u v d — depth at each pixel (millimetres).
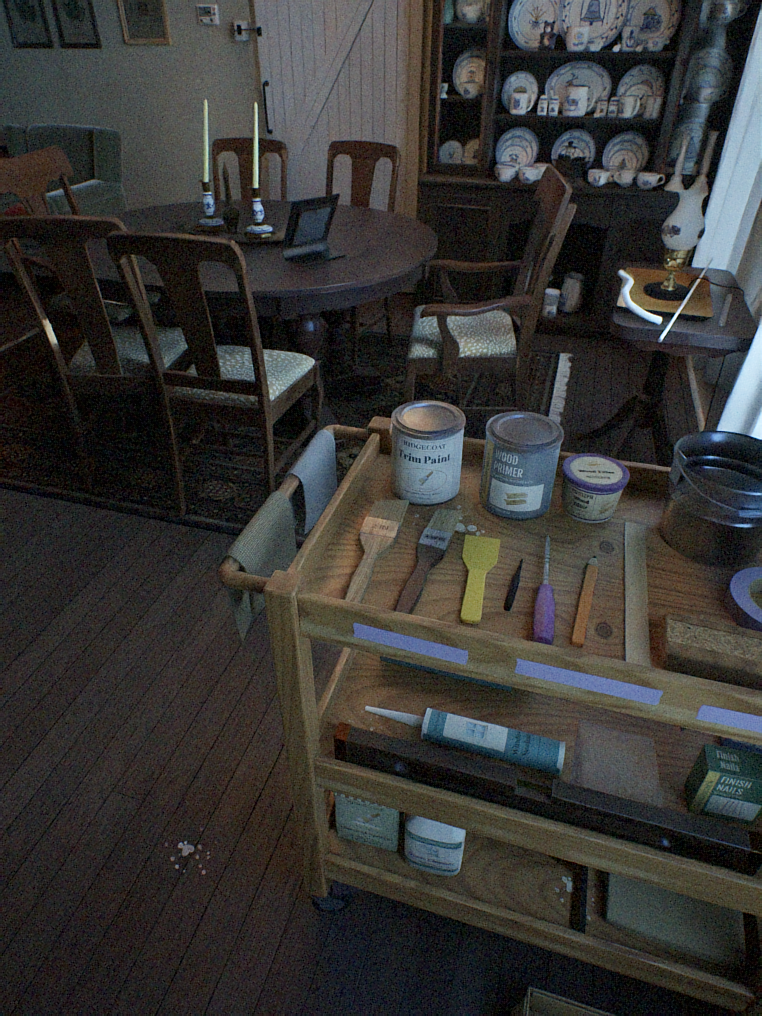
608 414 2978
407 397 2504
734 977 1038
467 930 1271
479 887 1147
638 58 3202
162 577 2091
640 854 863
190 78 4044
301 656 830
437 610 809
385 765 987
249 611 960
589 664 694
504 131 3545
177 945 1250
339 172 4040
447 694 1118
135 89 4179
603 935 1086
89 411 2989
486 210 3489
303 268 2243
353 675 1151
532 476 910
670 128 3133
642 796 966
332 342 2909
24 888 1333
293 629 793
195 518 2332
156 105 4198
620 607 814
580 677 708
